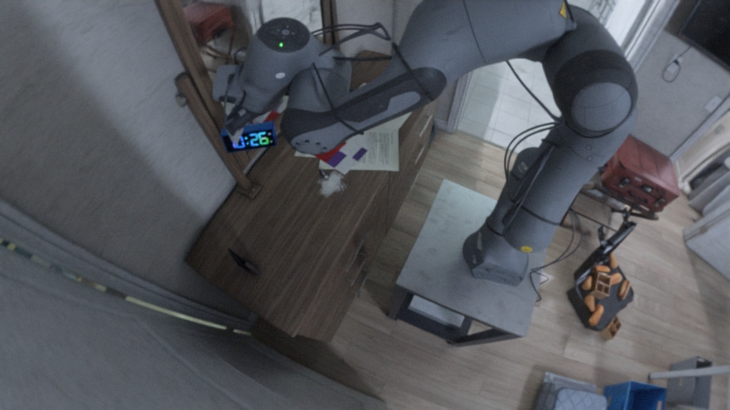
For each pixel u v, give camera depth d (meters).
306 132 0.375
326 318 1.068
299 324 0.749
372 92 0.322
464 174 2.089
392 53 1.921
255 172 1.020
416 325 1.343
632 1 1.125
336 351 1.449
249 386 0.620
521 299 0.761
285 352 1.431
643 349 1.342
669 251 1.722
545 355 1.406
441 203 0.931
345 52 1.348
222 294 1.136
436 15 0.271
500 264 0.735
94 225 0.491
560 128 0.383
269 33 0.318
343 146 1.082
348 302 1.377
